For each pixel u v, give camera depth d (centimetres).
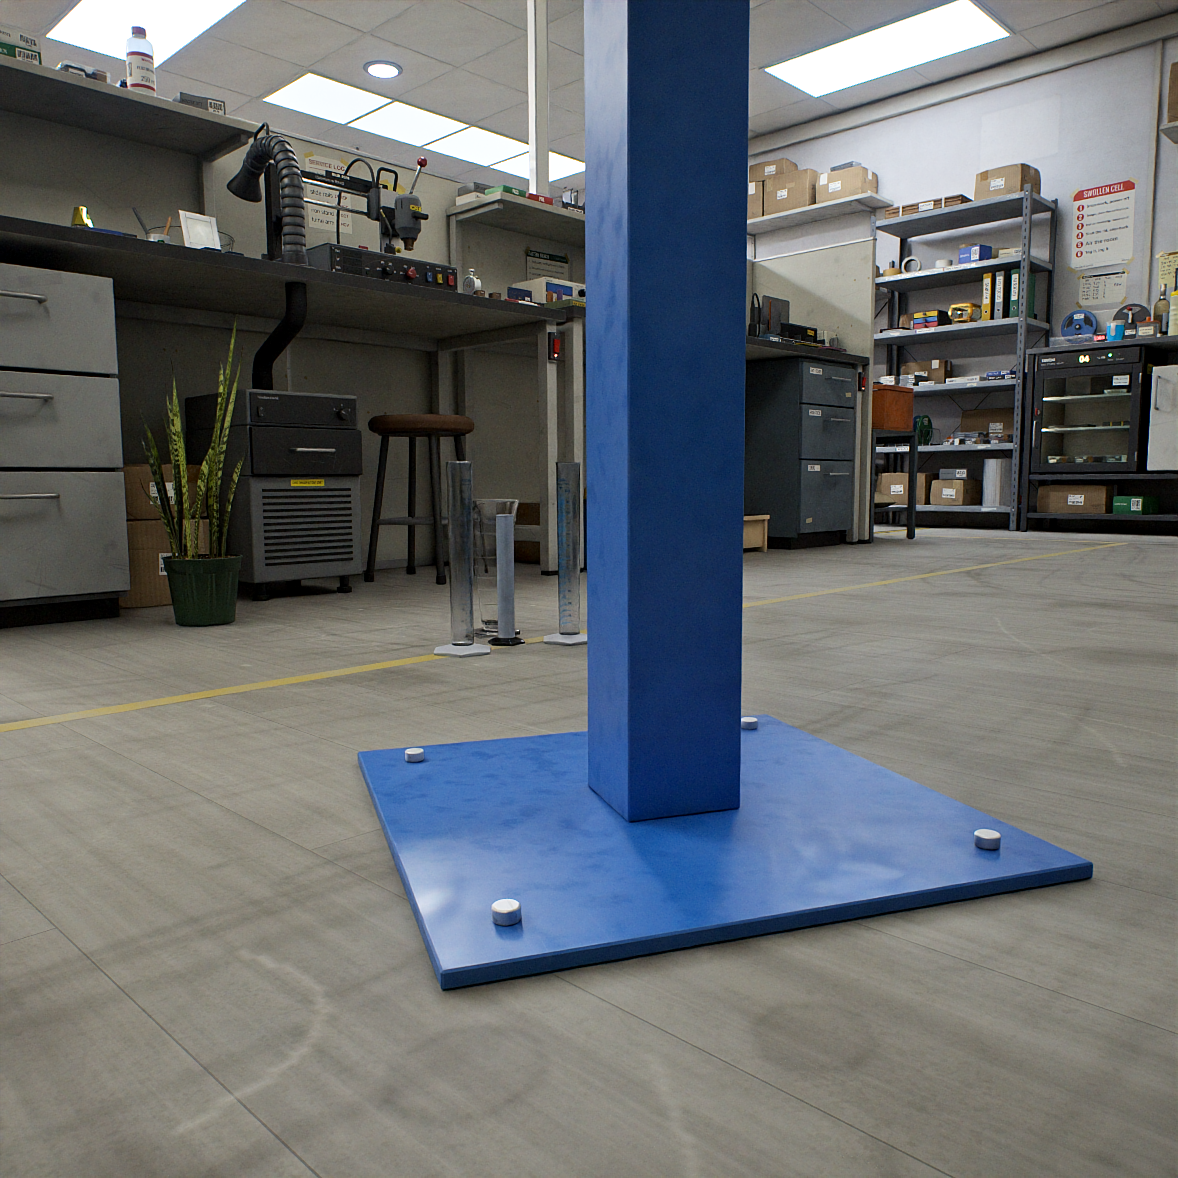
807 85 569.4
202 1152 41.1
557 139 658.9
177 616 192.4
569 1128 42.5
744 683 135.2
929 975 55.5
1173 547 392.3
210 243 223.4
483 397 341.1
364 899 66.0
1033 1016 51.2
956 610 208.7
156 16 480.7
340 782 91.7
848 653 158.0
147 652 162.6
